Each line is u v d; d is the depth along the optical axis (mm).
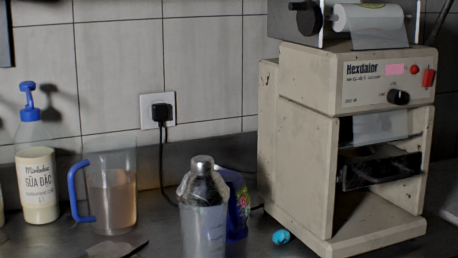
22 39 1046
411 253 945
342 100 832
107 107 1161
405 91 884
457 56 1577
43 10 1049
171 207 1148
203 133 1278
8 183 1093
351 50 845
